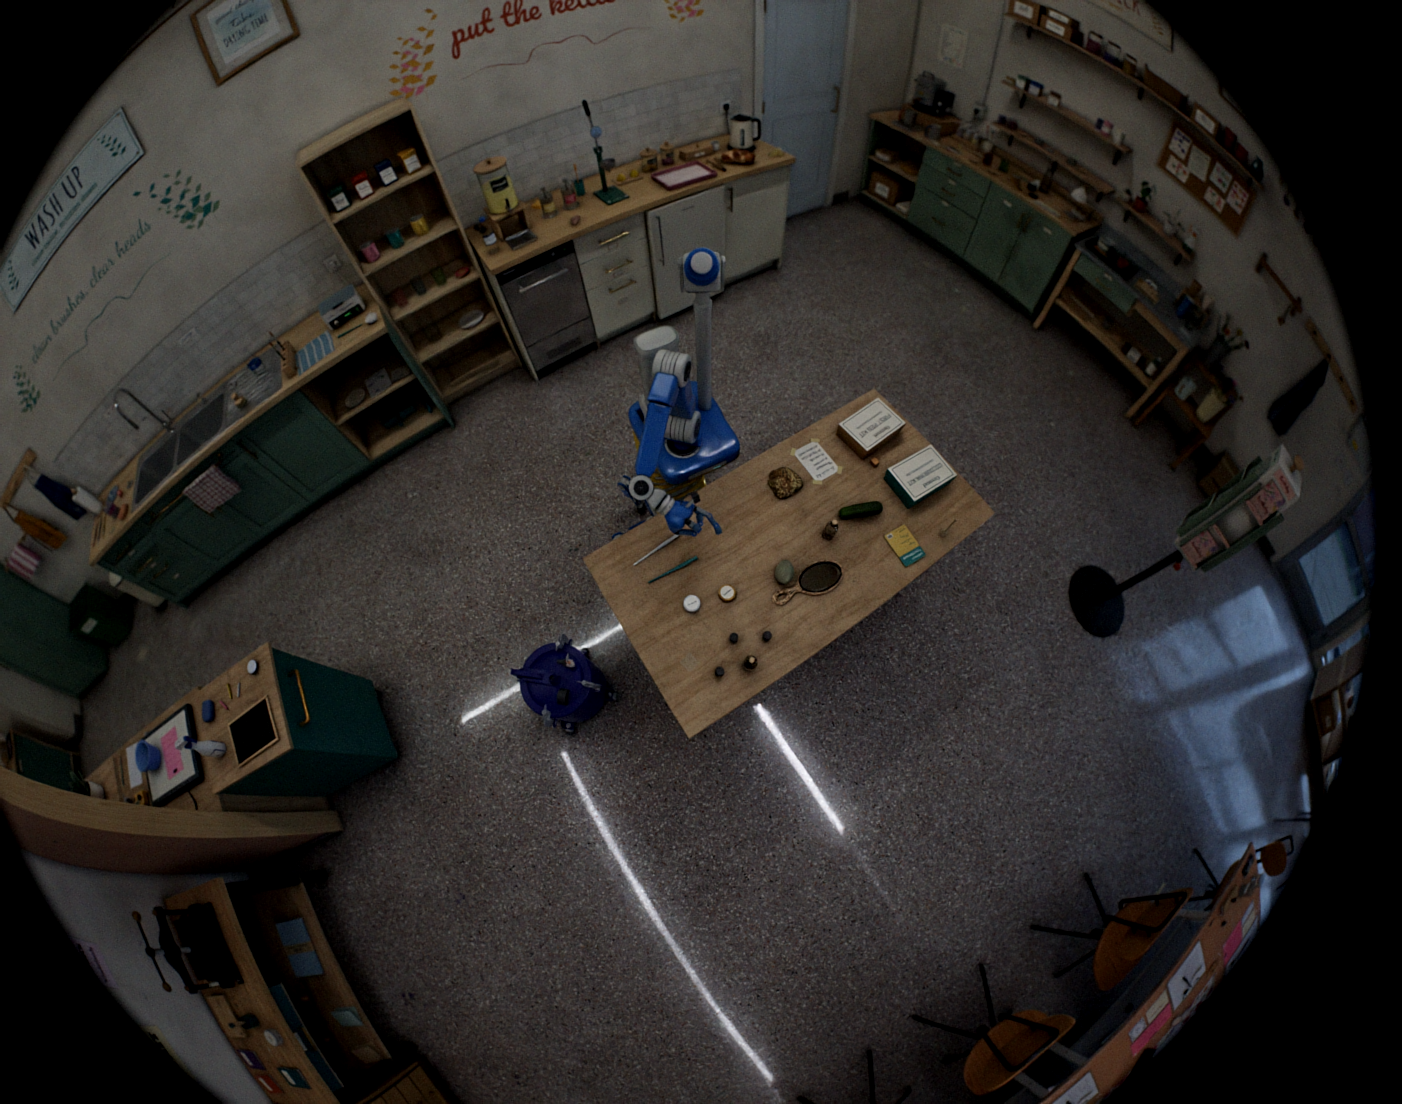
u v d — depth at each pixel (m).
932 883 1.682
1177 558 1.526
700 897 1.779
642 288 2.936
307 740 1.509
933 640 2.154
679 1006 1.564
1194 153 1.276
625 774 2.037
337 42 1.299
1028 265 2.746
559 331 2.866
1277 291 1.202
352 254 2.016
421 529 2.685
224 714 1.452
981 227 2.912
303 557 2.688
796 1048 1.415
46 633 1.852
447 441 2.953
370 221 2.138
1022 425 2.633
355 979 1.615
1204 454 2.362
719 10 2.008
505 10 1.584
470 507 2.717
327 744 1.611
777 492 1.586
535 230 2.390
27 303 0.921
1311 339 1.042
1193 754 1.637
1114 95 1.553
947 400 2.755
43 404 1.362
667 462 1.702
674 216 2.563
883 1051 1.342
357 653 2.385
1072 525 2.318
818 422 1.716
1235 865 0.966
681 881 1.816
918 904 1.650
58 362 1.327
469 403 3.078
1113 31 1.134
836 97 2.869
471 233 2.467
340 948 1.689
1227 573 2.019
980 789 1.829
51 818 0.511
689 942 1.695
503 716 2.191
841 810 1.880
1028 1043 0.801
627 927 1.742
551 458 2.810
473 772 2.083
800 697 2.113
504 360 3.099
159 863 1.125
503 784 2.051
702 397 1.721
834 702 2.087
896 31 2.453
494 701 2.225
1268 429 1.715
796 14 2.166
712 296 3.318
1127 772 1.707
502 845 1.929
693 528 1.351
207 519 2.302
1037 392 2.737
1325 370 0.964
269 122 1.414
